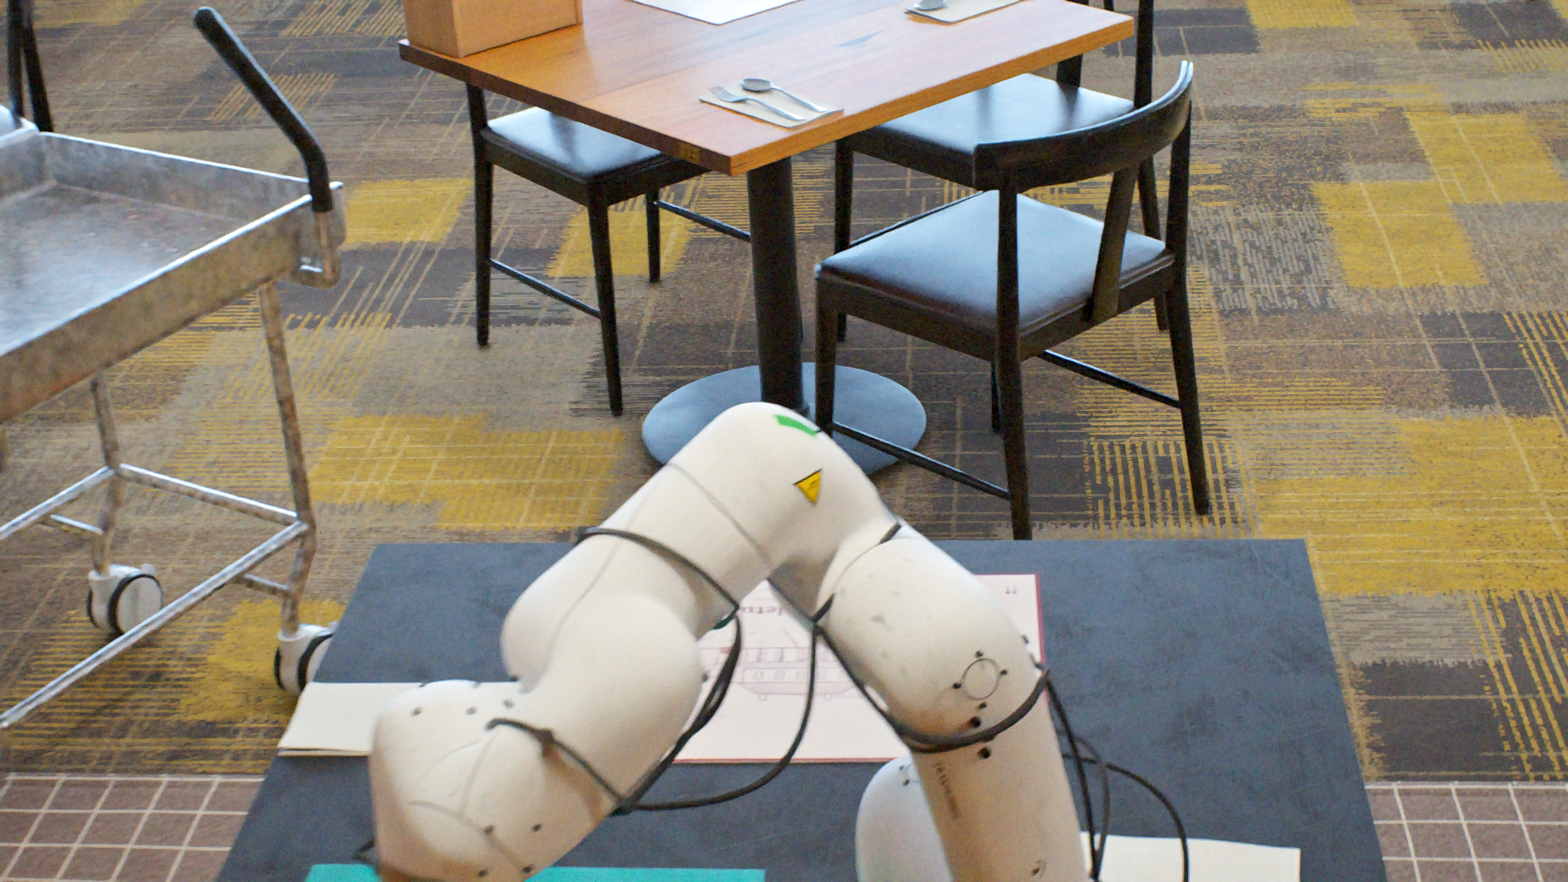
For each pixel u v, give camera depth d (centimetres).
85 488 335.9
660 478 117.4
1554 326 422.6
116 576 343.5
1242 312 435.6
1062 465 383.7
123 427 416.5
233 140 559.4
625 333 442.1
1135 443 389.5
